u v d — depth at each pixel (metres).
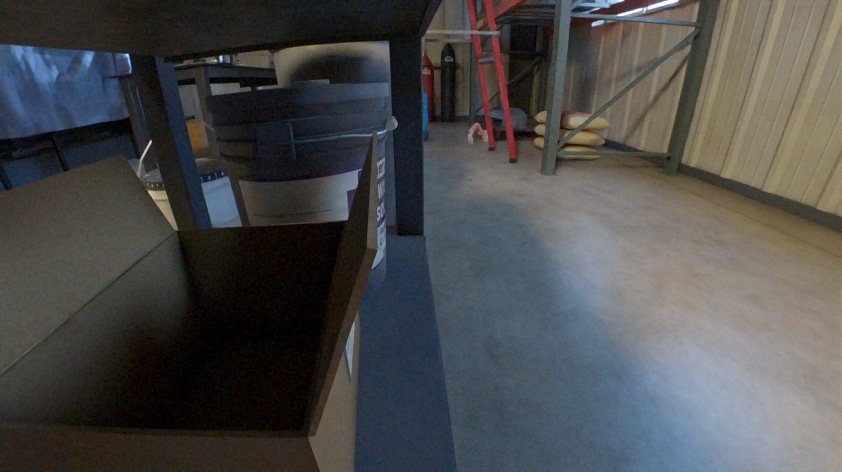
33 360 0.212
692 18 1.957
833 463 0.432
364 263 0.117
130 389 0.308
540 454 0.529
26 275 0.228
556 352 0.752
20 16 0.244
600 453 0.516
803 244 1.141
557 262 1.137
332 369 0.139
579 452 0.523
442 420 0.363
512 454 0.534
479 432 0.580
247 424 0.356
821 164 1.302
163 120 0.704
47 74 2.412
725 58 1.770
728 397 0.579
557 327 0.833
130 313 0.322
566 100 3.995
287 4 0.342
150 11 0.298
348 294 0.136
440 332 0.848
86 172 0.315
